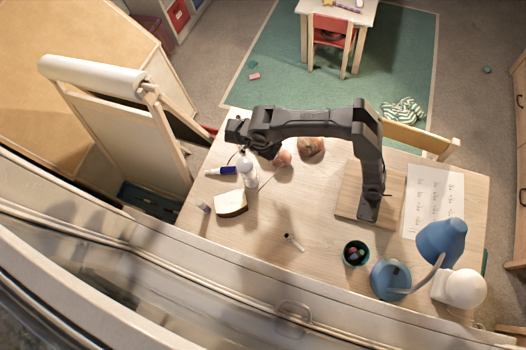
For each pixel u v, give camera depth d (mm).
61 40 1148
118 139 1066
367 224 934
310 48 1930
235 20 2498
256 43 2335
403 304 821
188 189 1192
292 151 1079
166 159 1038
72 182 1977
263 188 1030
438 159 1091
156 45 1469
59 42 1142
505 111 1849
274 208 996
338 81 2085
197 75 2261
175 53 2402
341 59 2172
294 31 2351
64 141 1167
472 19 2258
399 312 753
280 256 926
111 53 1309
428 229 603
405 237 904
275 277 833
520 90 1784
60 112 1155
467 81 1986
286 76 2153
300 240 941
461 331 706
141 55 1416
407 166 1006
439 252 566
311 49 1935
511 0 2344
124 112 871
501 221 1548
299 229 956
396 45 2185
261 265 852
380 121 635
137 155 1116
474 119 1850
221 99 2132
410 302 821
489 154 1732
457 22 2253
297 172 1042
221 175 1068
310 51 1955
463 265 844
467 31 2200
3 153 469
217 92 2164
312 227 955
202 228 992
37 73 1084
